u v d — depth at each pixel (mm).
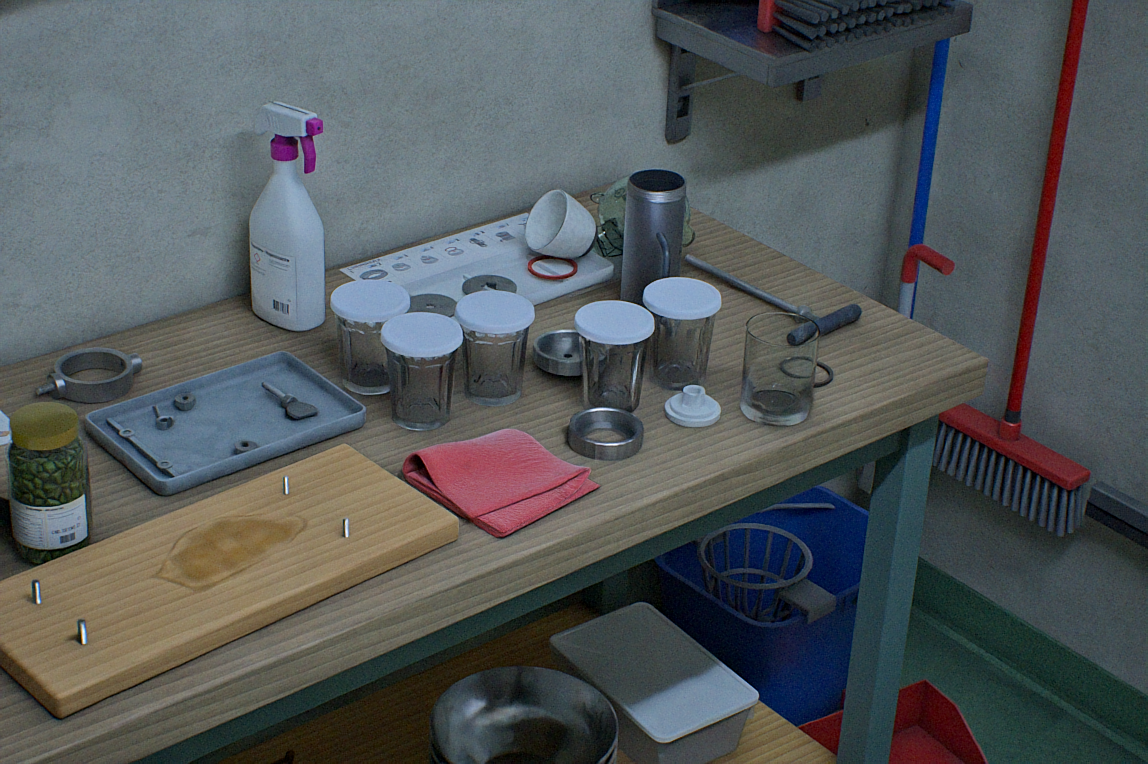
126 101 2391
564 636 2962
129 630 1943
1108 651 3290
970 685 3426
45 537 2047
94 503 2177
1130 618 3235
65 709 1867
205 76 2446
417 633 2072
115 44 2353
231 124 2496
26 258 2390
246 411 2346
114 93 2377
